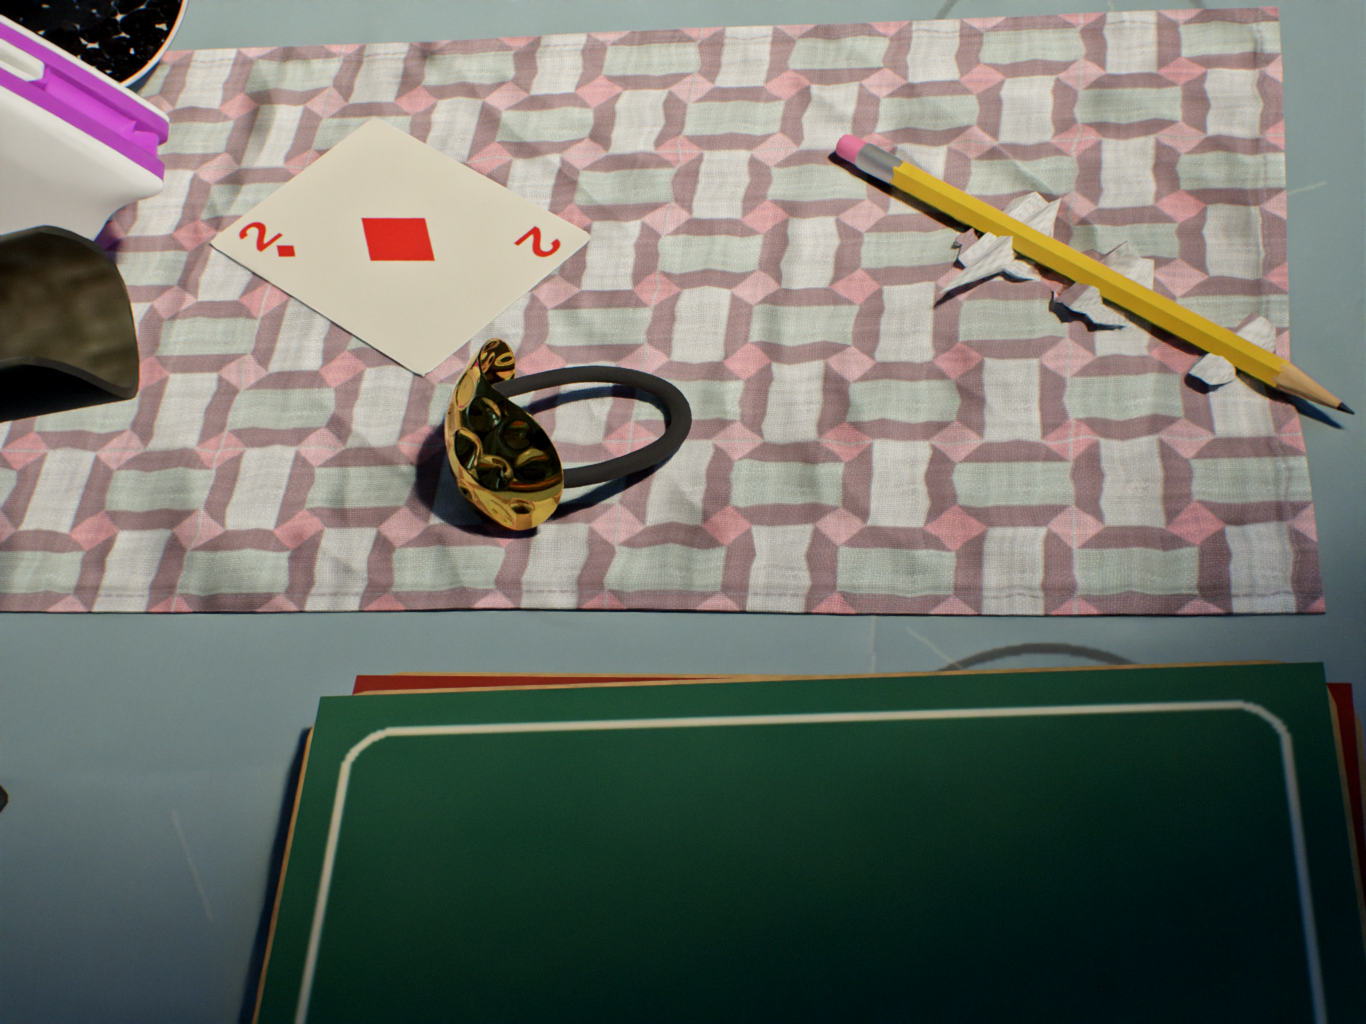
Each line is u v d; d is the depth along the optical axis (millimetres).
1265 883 467
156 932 512
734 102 660
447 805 507
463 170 656
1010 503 553
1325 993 450
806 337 597
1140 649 522
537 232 635
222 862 521
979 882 476
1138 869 473
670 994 470
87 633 570
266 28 716
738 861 488
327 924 492
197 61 708
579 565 559
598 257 627
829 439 574
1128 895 470
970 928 470
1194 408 563
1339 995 449
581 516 569
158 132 636
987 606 535
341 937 490
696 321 606
